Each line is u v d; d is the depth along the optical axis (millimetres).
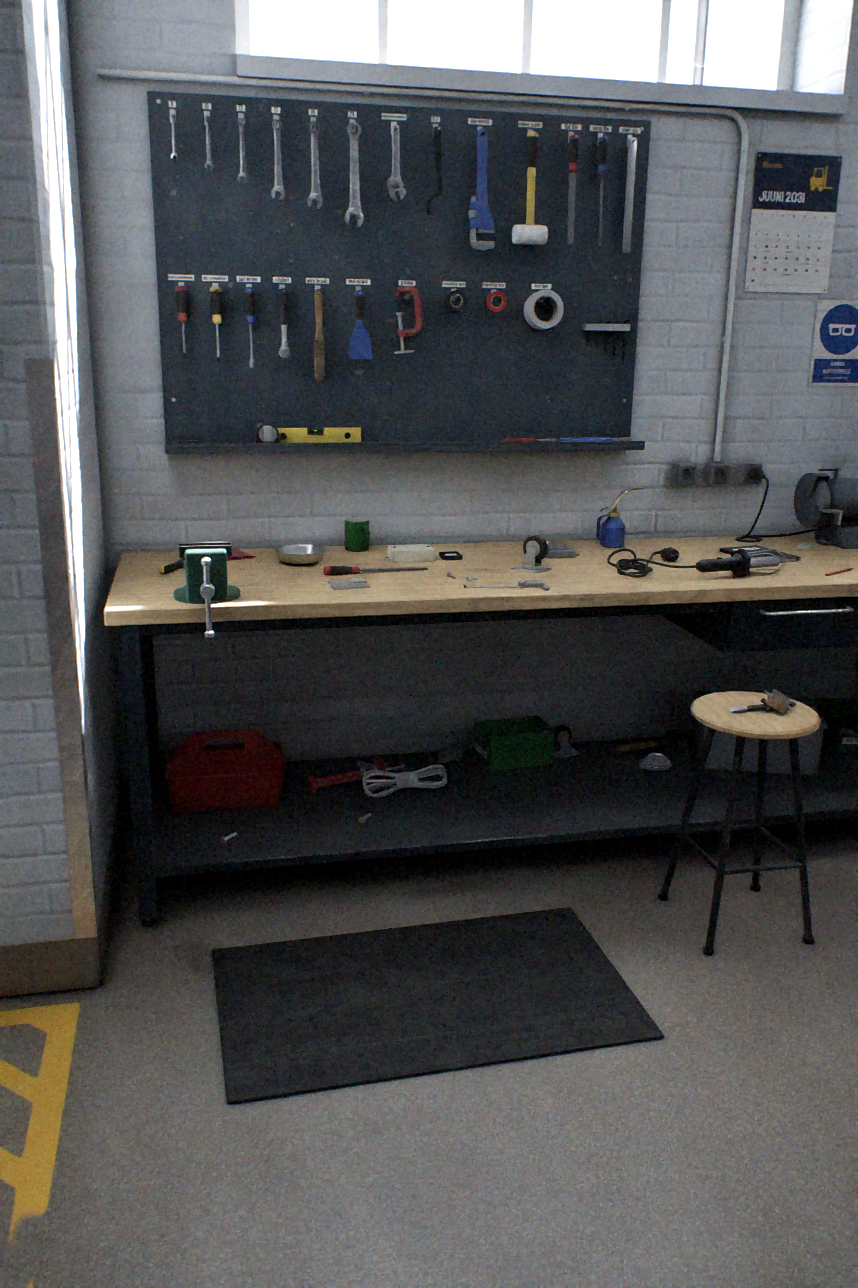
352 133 3142
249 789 3228
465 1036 2481
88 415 3005
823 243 3546
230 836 3047
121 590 2844
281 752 3389
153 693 3403
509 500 3567
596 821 3198
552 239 3345
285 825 3142
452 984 2682
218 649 3500
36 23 2264
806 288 3576
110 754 3206
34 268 2182
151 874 2885
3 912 2544
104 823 2932
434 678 3686
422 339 3346
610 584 2997
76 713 2448
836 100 3394
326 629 3558
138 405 3242
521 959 2793
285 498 3411
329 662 3591
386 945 2848
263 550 3389
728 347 3555
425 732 3734
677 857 3065
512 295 3367
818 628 3108
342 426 3369
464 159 3227
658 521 3699
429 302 3320
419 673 3669
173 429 3265
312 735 3650
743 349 3593
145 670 3378
